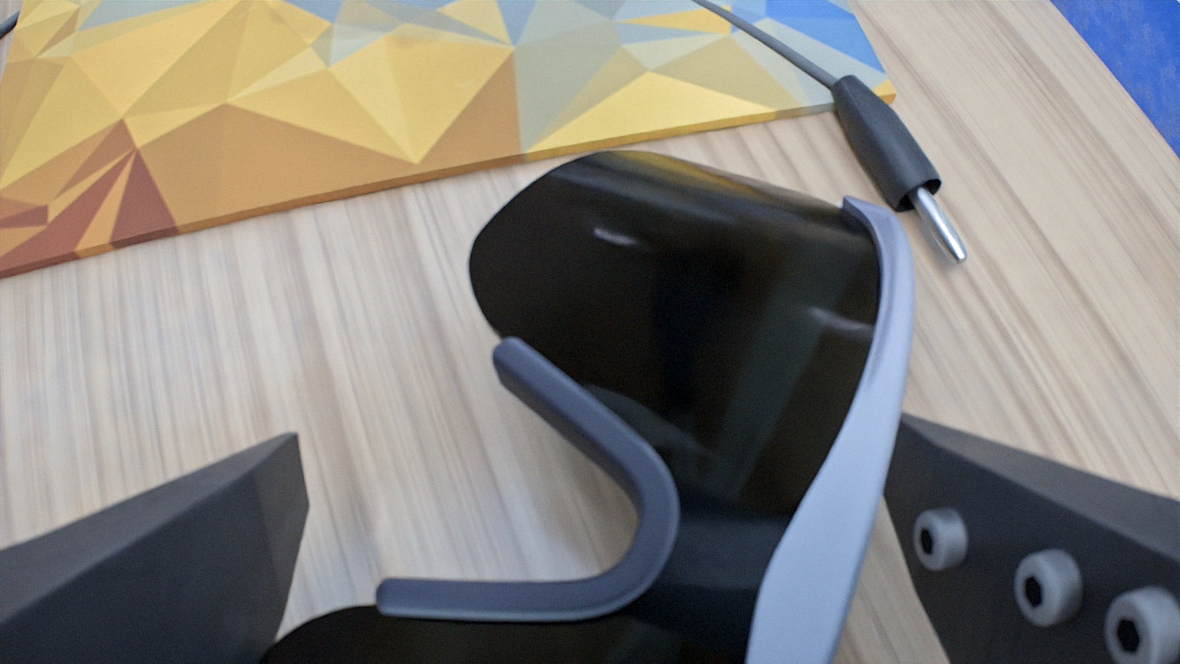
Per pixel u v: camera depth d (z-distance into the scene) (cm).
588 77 15.8
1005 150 15.3
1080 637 6.4
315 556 12.2
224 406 13.2
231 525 8.1
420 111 15.5
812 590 8.0
